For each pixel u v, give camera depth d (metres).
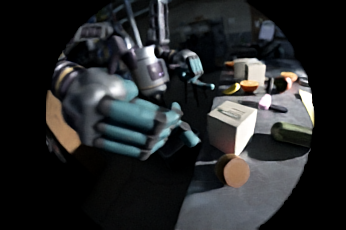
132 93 0.239
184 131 0.258
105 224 0.991
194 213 0.210
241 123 0.236
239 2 3.267
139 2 2.827
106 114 0.156
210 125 0.300
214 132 0.300
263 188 0.214
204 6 3.767
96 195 1.297
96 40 1.411
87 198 1.269
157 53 0.655
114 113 0.157
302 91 0.430
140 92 1.111
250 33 3.777
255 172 0.246
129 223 0.996
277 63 0.834
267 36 1.369
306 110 0.354
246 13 3.425
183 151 1.368
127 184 1.369
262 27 1.527
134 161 1.657
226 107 0.294
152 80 1.015
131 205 1.148
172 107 0.232
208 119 0.294
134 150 0.205
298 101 0.406
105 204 1.188
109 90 0.173
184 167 1.414
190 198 0.236
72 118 0.151
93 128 0.174
